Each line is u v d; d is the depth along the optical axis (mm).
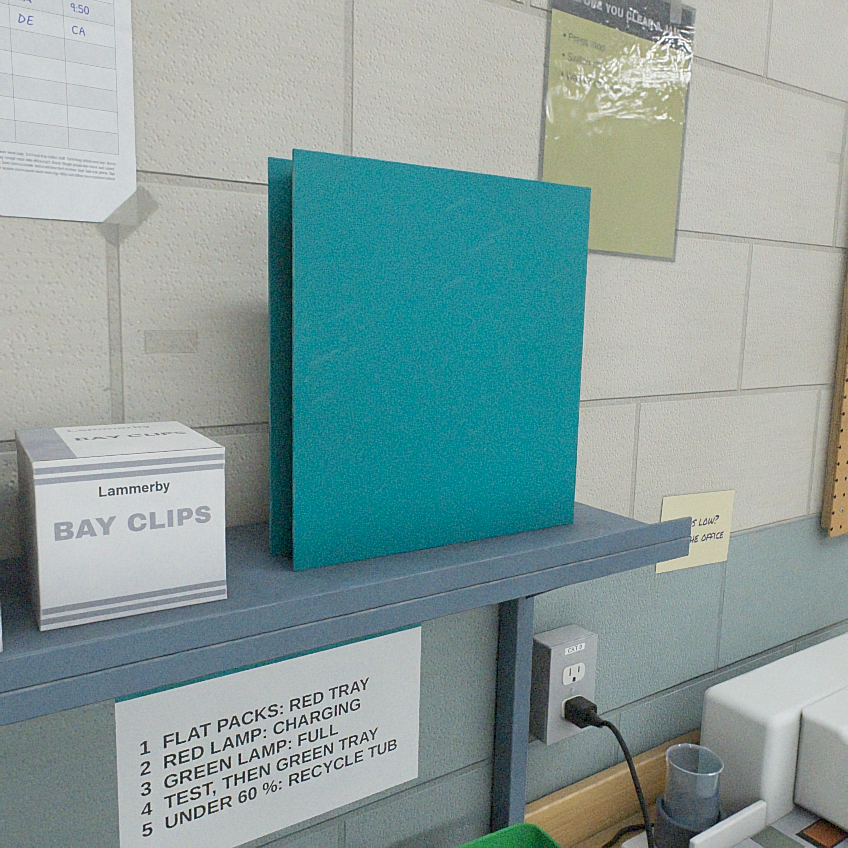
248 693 709
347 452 575
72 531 457
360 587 494
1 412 569
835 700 949
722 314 1022
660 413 979
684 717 1095
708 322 1008
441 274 598
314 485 564
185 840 694
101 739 641
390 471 597
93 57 570
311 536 569
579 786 966
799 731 928
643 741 1050
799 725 926
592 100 845
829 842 886
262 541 635
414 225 579
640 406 956
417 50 719
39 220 566
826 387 1187
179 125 611
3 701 386
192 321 637
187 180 620
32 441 500
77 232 581
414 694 817
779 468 1145
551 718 884
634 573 992
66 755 627
